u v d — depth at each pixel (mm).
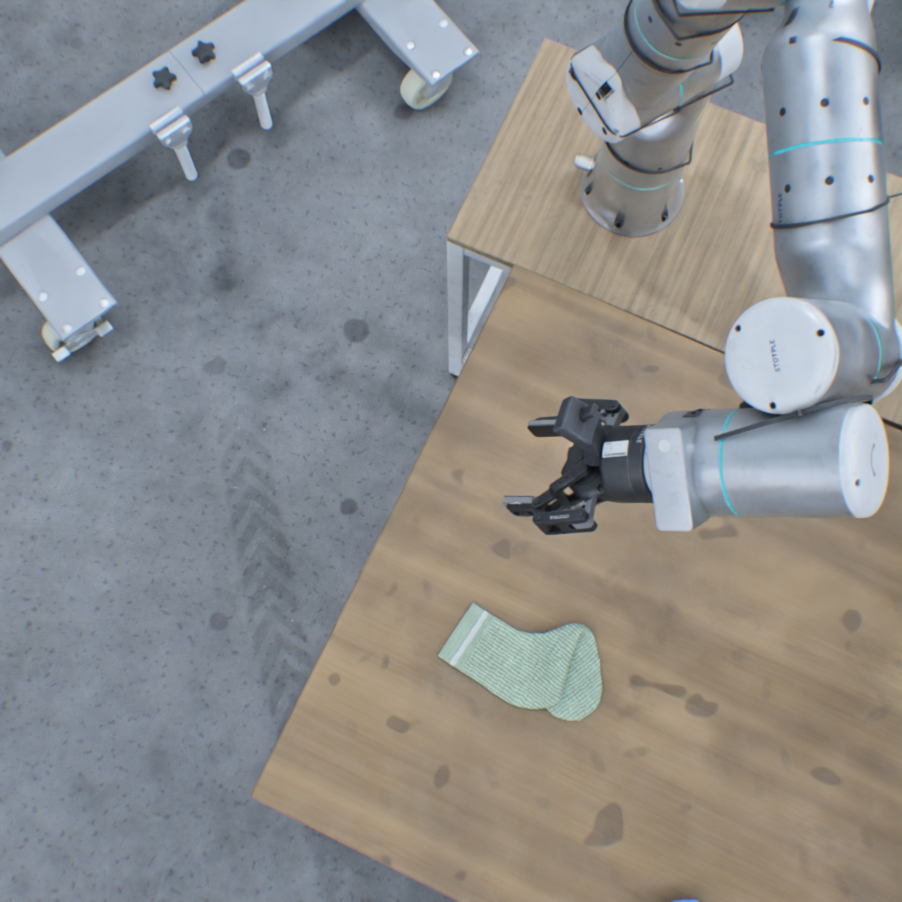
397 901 2270
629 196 1831
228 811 2312
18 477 2485
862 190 1128
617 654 1615
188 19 2767
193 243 2621
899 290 1891
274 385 2536
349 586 2425
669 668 1610
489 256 1914
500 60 2738
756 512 1106
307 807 1564
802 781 1572
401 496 1672
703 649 1617
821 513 1070
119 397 2530
